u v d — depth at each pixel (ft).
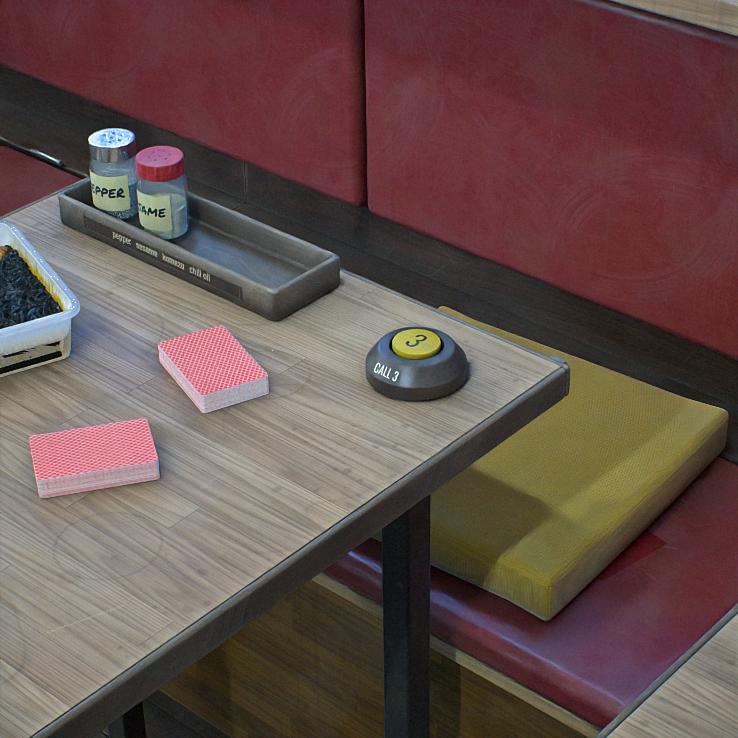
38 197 7.367
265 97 6.792
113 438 4.253
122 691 3.634
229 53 6.825
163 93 7.204
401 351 4.473
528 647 4.998
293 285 4.785
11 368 4.578
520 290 6.474
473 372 4.574
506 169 6.104
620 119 5.678
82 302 4.901
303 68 6.580
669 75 5.477
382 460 4.254
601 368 5.906
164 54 7.094
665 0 4.914
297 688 5.921
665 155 5.618
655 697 3.559
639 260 5.874
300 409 4.443
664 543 5.380
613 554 5.250
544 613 5.056
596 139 5.780
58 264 5.083
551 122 5.878
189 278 4.967
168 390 4.524
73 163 7.660
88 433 4.272
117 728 6.259
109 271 5.045
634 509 5.289
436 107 6.204
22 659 3.681
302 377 4.566
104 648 3.706
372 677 5.594
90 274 5.032
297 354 4.659
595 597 5.176
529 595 5.063
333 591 5.468
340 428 4.370
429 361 4.454
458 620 5.113
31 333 4.540
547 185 6.008
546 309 6.426
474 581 5.194
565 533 5.166
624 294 5.981
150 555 3.963
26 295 4.705
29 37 7.667
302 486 4.171
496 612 5.126
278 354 4.661
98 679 3.627
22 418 4.427
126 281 4.995
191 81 7.051
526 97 5.906
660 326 5.939
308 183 6.835
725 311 5.720
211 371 4.495
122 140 5.146
